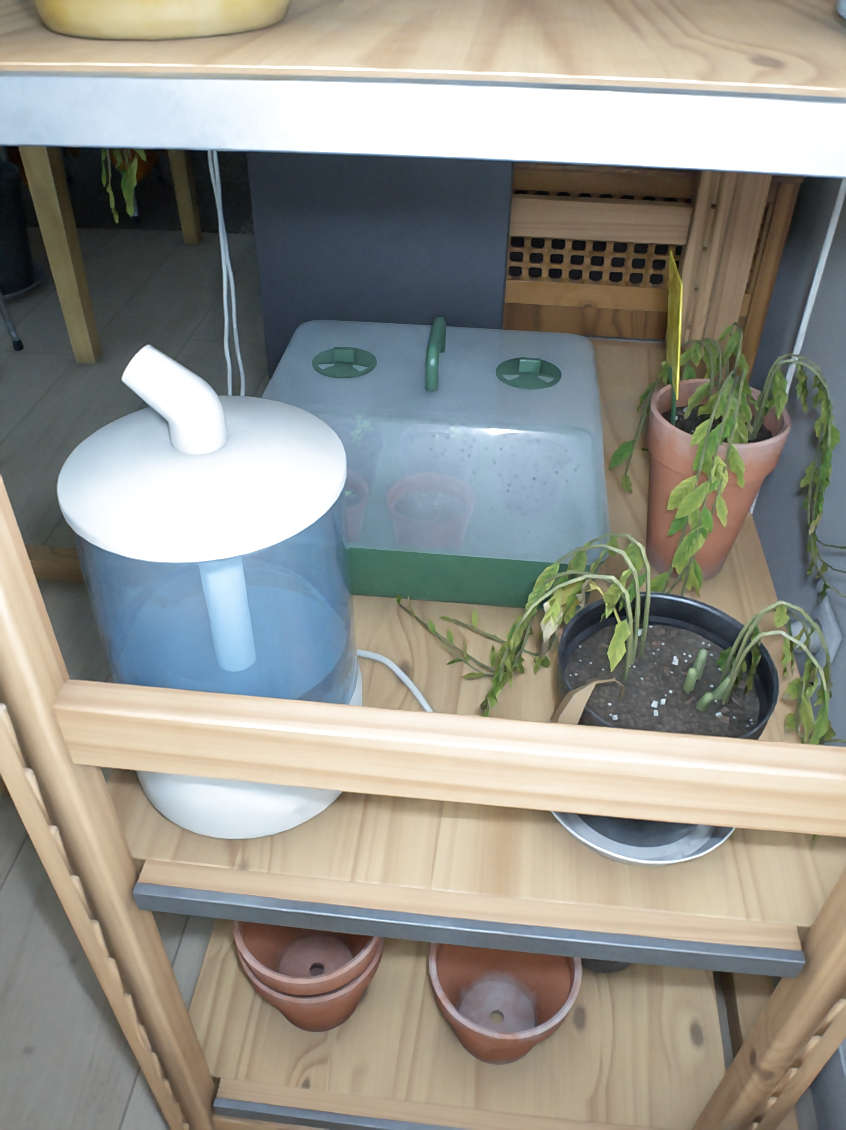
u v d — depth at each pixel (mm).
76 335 2156
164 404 443
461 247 796
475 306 829
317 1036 817
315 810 573
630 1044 813
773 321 1323
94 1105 911
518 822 590
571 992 737
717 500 658
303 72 265
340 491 467
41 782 463
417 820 590
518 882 556
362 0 390
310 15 353
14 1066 939
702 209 1030
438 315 839
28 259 2535
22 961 1030
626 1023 828
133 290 2562
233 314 1118
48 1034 966
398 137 256
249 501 439
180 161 2686
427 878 557
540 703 671
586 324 1285
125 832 580
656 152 251
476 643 720
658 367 1099
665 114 244
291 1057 802
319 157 760
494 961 840
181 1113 759
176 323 2388
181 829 583
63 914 1077
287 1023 826
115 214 662
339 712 432
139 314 2433
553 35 320
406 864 565
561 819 583
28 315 2427
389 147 258
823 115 240
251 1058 801
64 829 489
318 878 557
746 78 265
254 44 300
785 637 486
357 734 422
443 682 687
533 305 1276
